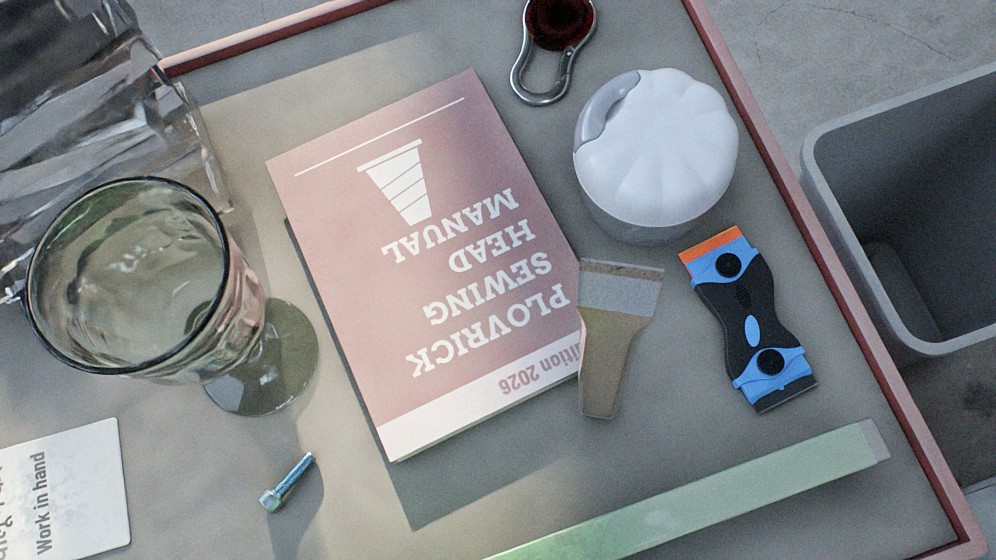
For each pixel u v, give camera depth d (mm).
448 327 493
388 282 505
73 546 481
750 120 525
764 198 515
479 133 532
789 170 509
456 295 499
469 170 525
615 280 252
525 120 546
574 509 466
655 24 561
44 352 522
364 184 527
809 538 451
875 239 1480
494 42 567
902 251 1455
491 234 510
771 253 504
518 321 491
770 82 1609
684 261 501
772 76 1613
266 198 543
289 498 481
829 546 449
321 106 562
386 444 474
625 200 453
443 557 464
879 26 1628
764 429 471
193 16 1770
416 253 510
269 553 472
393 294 502
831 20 1641
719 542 454
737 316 484
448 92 544
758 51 1632
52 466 497
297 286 522
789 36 1637
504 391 478
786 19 1650
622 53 556
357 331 497
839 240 974
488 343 488
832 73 1604
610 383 376
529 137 542
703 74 546
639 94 464
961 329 1361
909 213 1381
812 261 500
